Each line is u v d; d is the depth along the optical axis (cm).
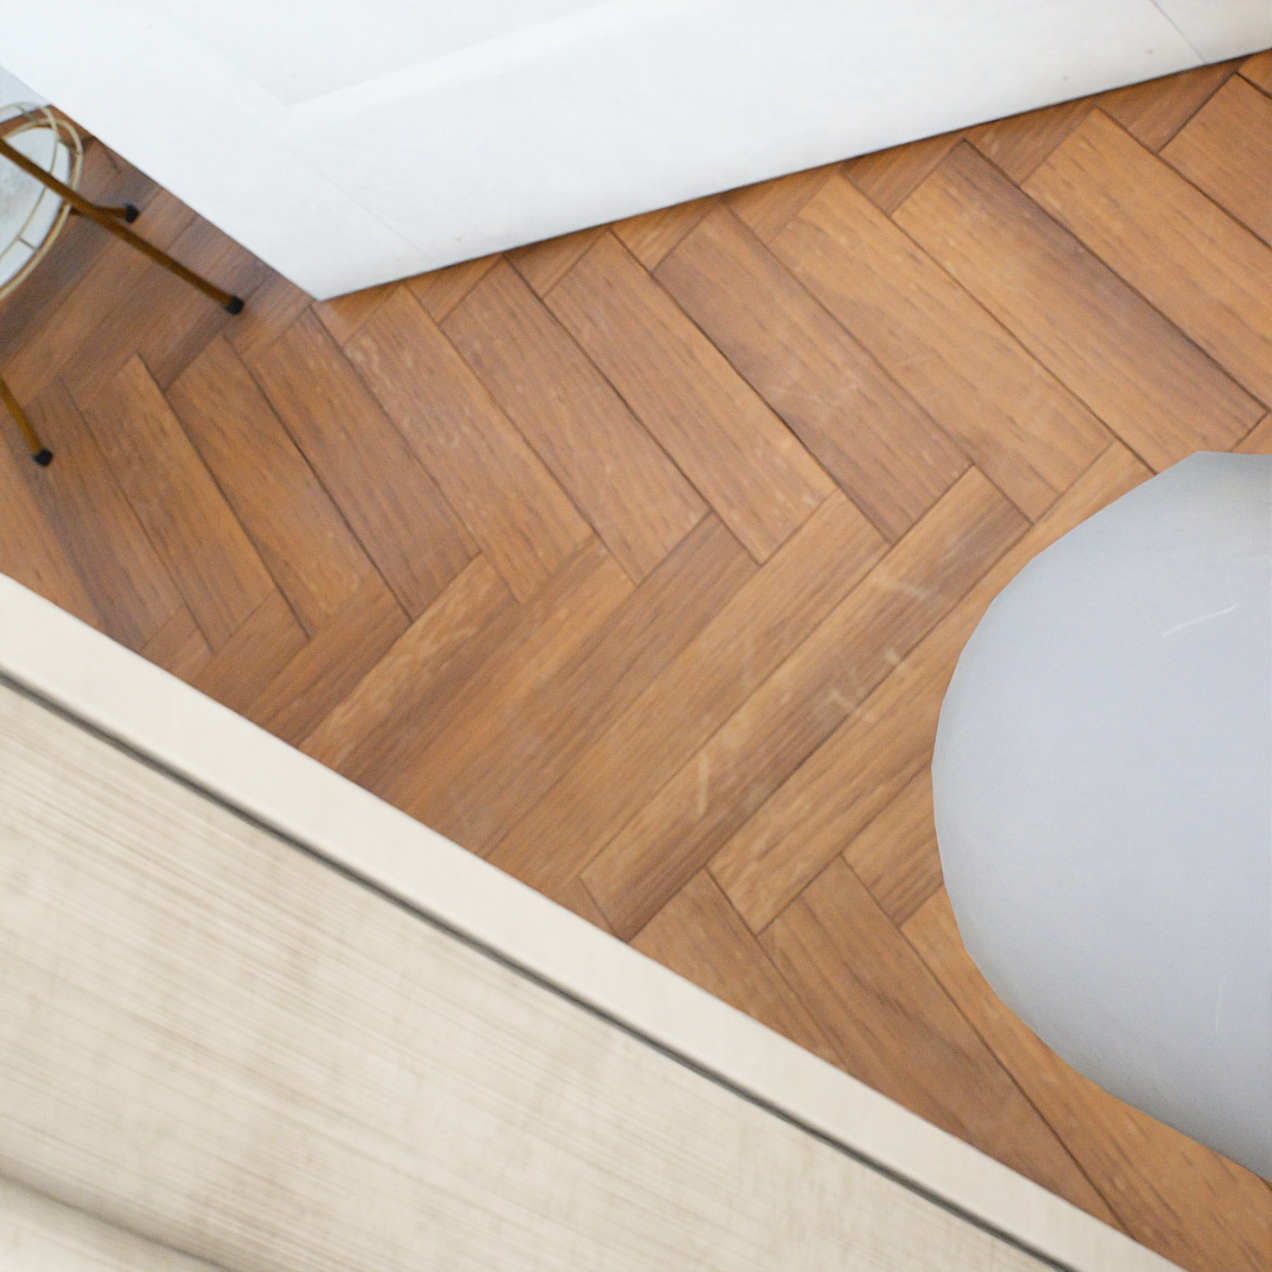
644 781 180.4
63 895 60.1
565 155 197.9
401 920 67.7
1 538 236.0
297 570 210.3
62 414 238.3
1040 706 7.6
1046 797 7.6
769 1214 76.9
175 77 197.5
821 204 193.0
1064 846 7.5
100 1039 60.4
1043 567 8.0
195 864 63.0
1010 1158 152.5
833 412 184.0
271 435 219.3
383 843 67.2
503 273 210.6
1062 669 7.6
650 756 181.0
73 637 60.9
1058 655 7.7
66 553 229.3
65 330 243.6
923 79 182.9
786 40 181.9
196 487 222.3
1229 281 168.8
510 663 192.3
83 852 60.7
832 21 179.2
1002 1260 85.1
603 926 177.3
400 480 207.5
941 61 180.9
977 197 184.4
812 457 183.5
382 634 201.5
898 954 162.8
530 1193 70.0
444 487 204.2
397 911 67.6
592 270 204.5
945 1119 156.1
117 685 61.6
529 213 205.3
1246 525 7.6
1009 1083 154.5
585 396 199.2
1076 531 8.0
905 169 189.5
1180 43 174.7
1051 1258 87.4
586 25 185.4
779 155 193.4
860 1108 80.2
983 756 7.8
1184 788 7.2
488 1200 68.8
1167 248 172.9
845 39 180.7
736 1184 76.0
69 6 192.0
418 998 67.8
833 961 165.4
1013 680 7.8
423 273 216.3
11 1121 58.4
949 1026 158.5
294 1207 64.1
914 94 184.5
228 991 63.3
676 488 189.8
